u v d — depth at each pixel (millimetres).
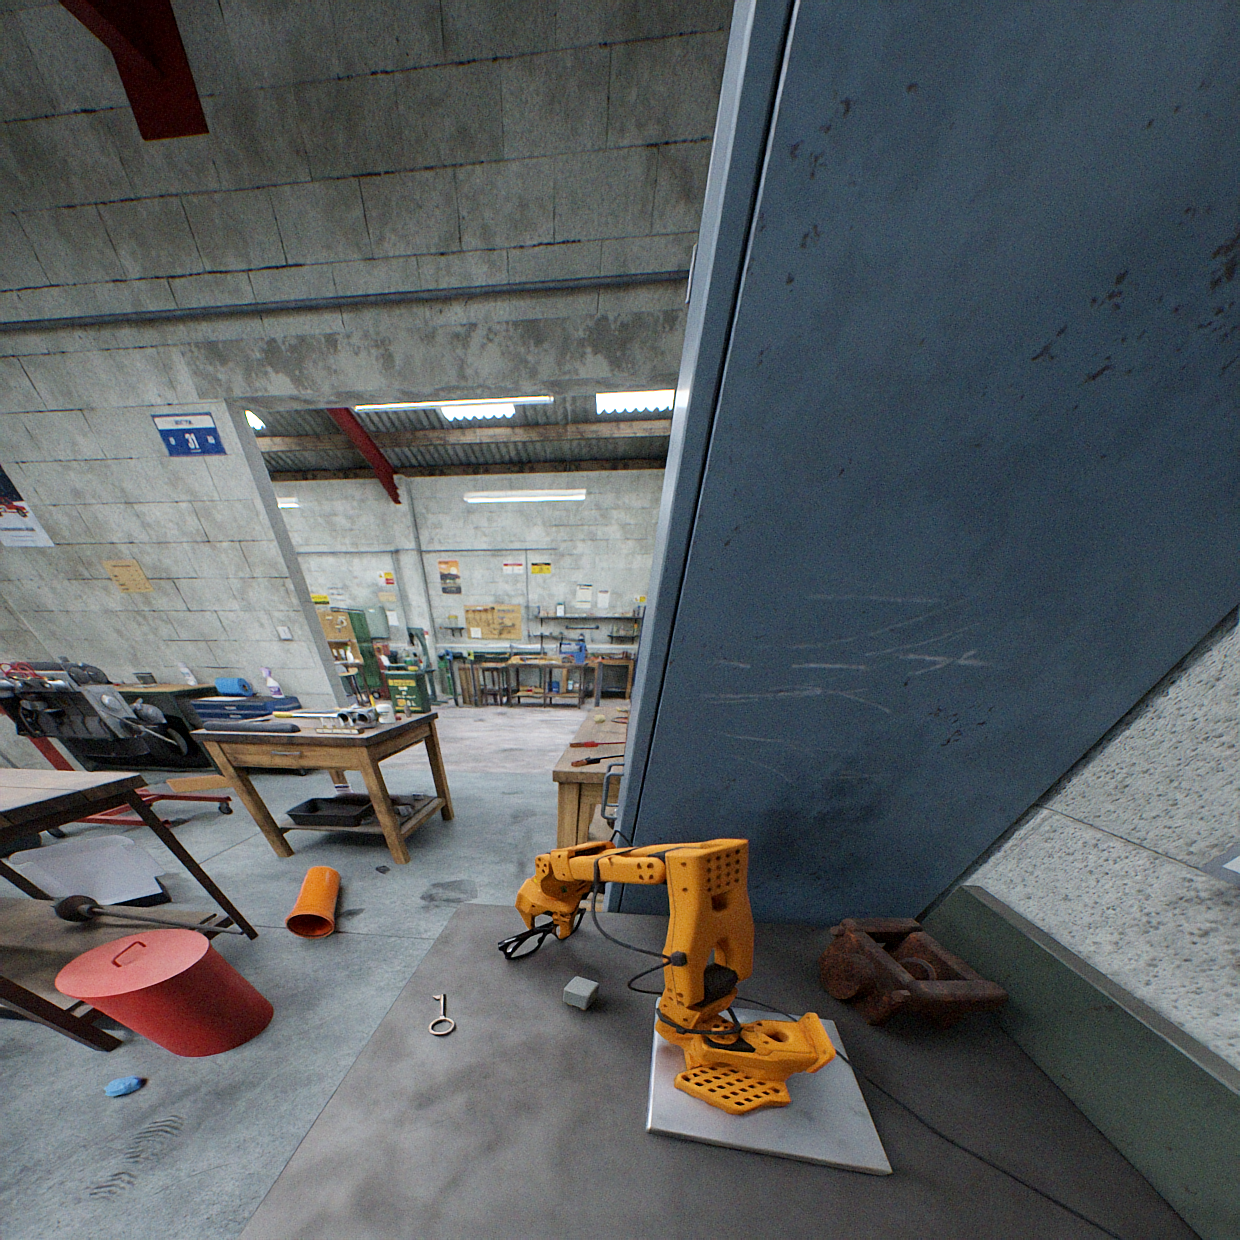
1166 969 348
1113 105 199
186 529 2971
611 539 7825
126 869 2078
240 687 3610
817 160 216
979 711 397
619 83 1706
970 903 483
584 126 1778
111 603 3391
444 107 1781
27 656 3624
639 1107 354
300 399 2489
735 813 510
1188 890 341
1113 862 394
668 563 343
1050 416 267
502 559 8227
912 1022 435
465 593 8716
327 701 3803
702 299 265
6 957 1455
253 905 2076
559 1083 373
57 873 1926
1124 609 331
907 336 251
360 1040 1381
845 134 210
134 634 3553
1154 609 329
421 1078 377
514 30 1655
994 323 245
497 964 509
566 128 1785
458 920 589
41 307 2303
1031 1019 401
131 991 1041
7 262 2205
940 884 555
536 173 1866
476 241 2007
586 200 1899
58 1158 1064
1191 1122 289
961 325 246
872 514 308
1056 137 205
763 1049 316
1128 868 382
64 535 3080
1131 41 189
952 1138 333
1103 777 411
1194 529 296
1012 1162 318
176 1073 1273
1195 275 227
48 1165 1050
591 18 1624
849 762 447
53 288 2251
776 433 285
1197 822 341
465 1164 315
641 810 522
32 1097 1205
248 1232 278
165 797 3068
